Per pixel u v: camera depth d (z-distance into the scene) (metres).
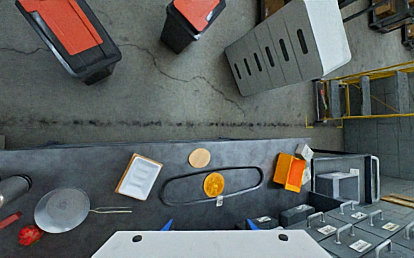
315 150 1.839
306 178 0.936
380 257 0.477
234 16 1.913
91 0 1.315
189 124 1.640
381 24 3.369
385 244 0.477
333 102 2.280
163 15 1.559
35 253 0.468
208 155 0.702
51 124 1.188
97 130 1.307
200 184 0.691
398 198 1.587
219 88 1.798
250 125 1.964
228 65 1.857
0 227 0.423
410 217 1.286
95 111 1.305
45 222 0.462
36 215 0.445
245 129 1.931
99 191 0.538
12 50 1.112
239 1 1.951
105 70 1.122
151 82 1.496
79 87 1.265
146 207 0.598
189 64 1.658
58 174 0.495
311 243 0.108
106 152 0.550
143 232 0.123
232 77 1.875
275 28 1.281
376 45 3.468
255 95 2.011
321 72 1.150
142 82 1.463
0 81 1.083
